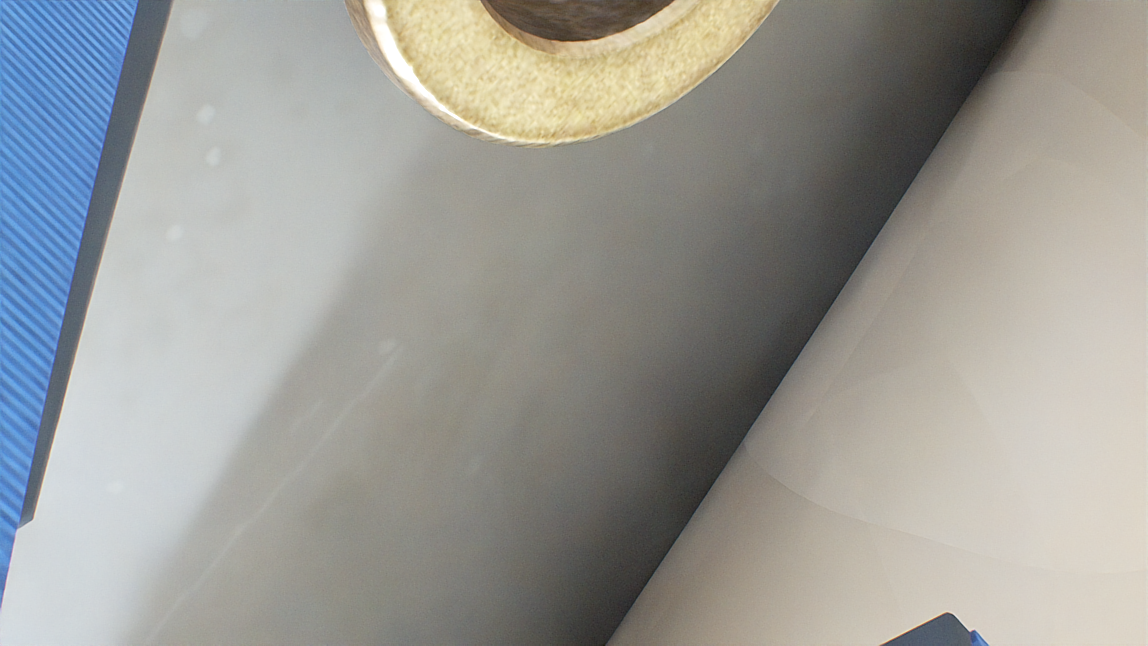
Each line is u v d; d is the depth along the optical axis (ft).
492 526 0.485
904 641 0.295
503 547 0.492
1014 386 0.432
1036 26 0.468
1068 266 0.431
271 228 0.399
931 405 0.442
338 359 0.428
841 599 0.442
